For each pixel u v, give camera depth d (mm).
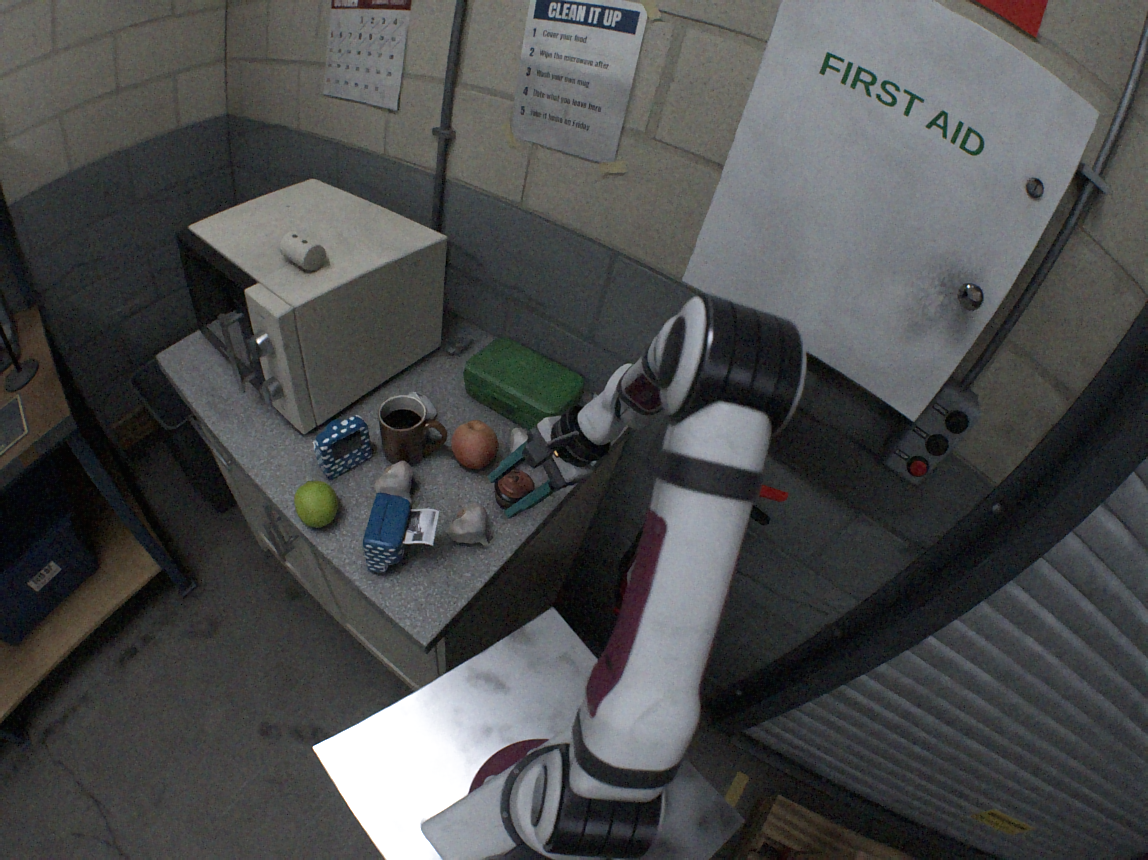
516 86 727
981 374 562
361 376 861
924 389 505
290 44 919
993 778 831
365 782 476
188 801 921
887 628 824
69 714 915
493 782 370
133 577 1157
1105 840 577
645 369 386
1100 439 426
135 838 761
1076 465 468
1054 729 645
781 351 234
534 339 1053
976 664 731
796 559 967
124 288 1263
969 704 784
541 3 606
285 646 1356
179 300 1509
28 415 703
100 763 867
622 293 868
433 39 743
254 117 1167
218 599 1387
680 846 481
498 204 903
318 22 835
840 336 541
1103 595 485
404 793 478
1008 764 781
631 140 692
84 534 1148
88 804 753
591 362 999
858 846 1061
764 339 233
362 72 866
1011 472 588
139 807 836
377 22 766
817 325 552
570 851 249
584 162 758
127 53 776
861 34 329
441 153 878
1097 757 568
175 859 776
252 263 698
